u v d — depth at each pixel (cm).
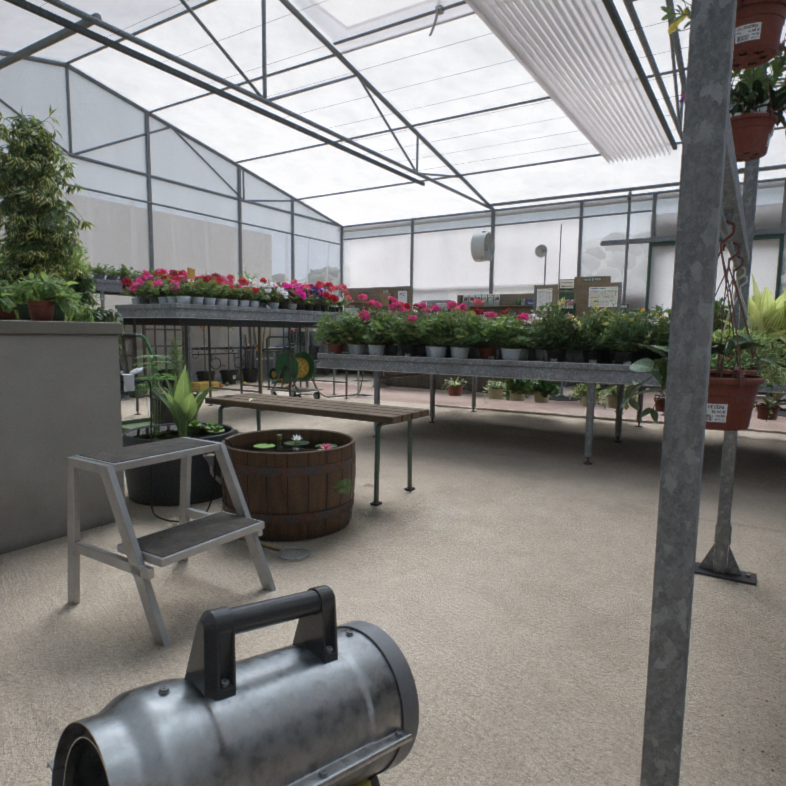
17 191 317.2
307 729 79.2
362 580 195.6
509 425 530.8
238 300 568.6
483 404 683.5
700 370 63.6
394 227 1132.5
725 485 199.8
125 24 620.1
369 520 258.0
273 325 606.6
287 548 221.2
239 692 77.7
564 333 383.0
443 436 469.7
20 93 676.7
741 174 801.4
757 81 145.0
